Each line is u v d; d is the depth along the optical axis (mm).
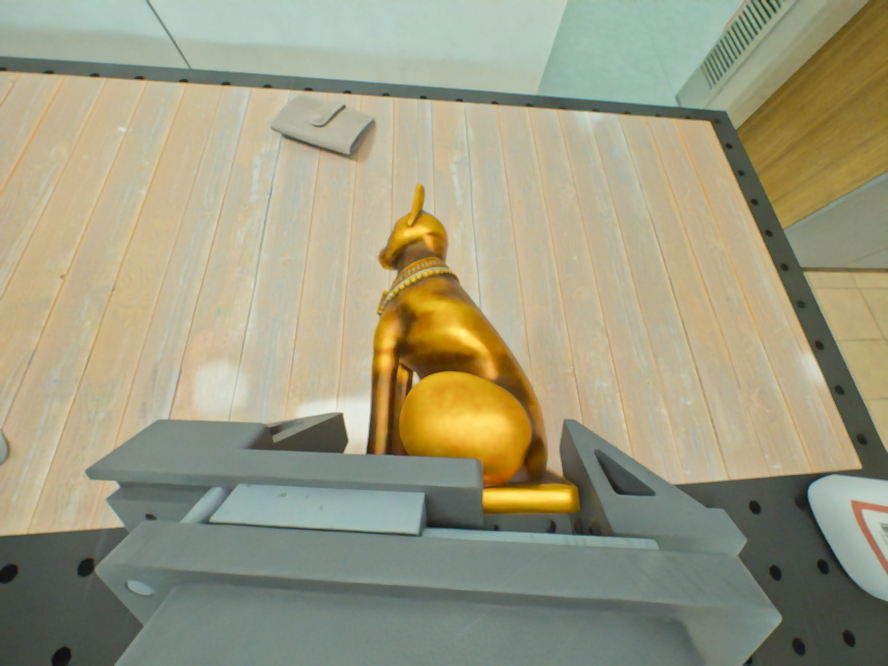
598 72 1673
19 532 217
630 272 349
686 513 78
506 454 99
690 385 310
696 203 396
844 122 883
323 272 309
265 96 379
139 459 65
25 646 199
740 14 1256
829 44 912
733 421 302
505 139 398
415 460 64
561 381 297
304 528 54
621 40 1800
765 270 371
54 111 339
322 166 352
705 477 281
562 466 116
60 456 235
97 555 218
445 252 156
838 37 892
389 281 313
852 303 1322
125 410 250
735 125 1177
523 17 415
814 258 1213
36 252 285
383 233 331
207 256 301
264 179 338
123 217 306
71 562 215
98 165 322
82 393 250
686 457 285
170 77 374
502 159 385
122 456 66
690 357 321
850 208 920
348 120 361
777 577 263
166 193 320
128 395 254
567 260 345
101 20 396
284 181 340
